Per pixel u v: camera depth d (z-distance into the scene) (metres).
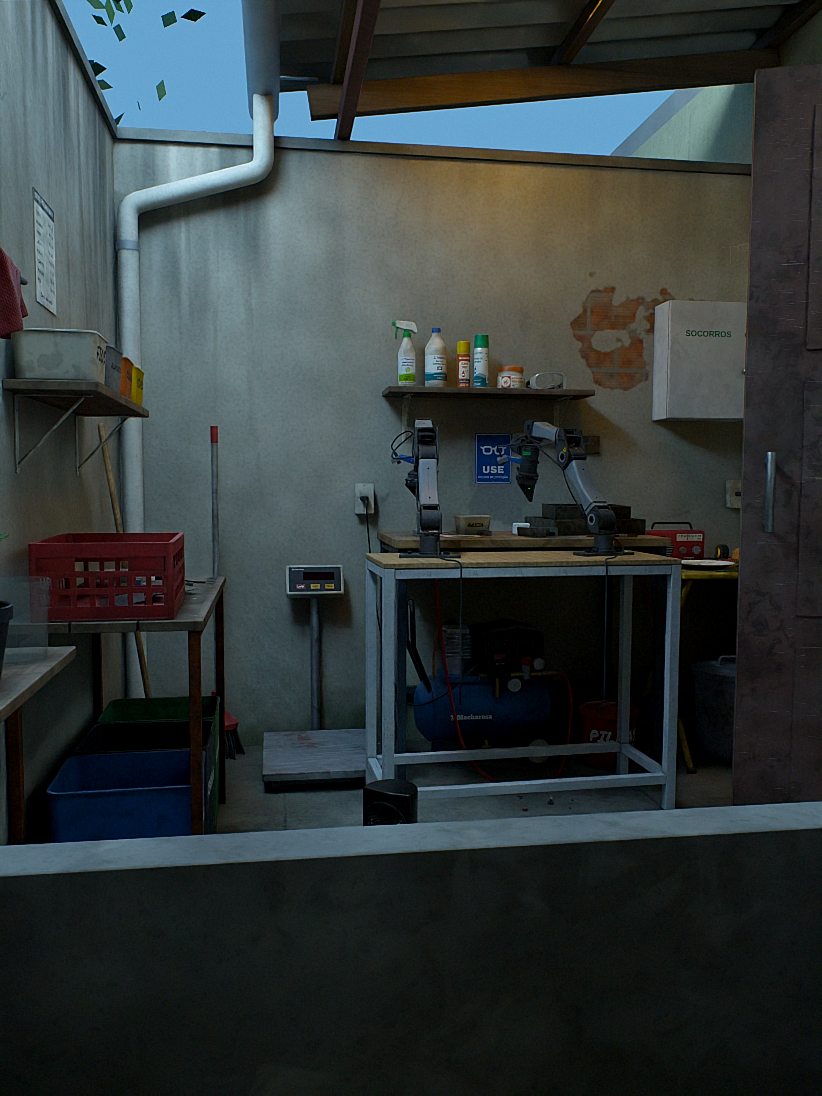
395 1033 0.438
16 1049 0.412
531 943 0.447
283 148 3.349
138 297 3.258
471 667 3.269
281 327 3.403
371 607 2.887
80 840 1.962
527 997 0.447
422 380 3.498
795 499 2.278
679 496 3.693
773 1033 0.468
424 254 3.461
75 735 2.566
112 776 2.227
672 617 2.723
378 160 3.408
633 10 3.205
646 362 3.627
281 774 2.945
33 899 0.410
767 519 2.242
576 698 3.694
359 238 3.420
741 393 3.539
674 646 2.732
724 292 3.653
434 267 3.471
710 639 3.763
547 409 3.581
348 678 3.546
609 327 3.593
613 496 3.651
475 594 3.596
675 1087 0.461
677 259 3.613
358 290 3.435
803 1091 0.472
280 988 0.429
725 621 3.766
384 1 2.906
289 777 2.950
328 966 0.432
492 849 0.442
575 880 0.449
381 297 3.450
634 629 3.709
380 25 3.071
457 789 2.637
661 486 3.678
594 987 0.452
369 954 0.435
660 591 3.145
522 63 3.511
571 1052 0.452
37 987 0.412
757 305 2.265
